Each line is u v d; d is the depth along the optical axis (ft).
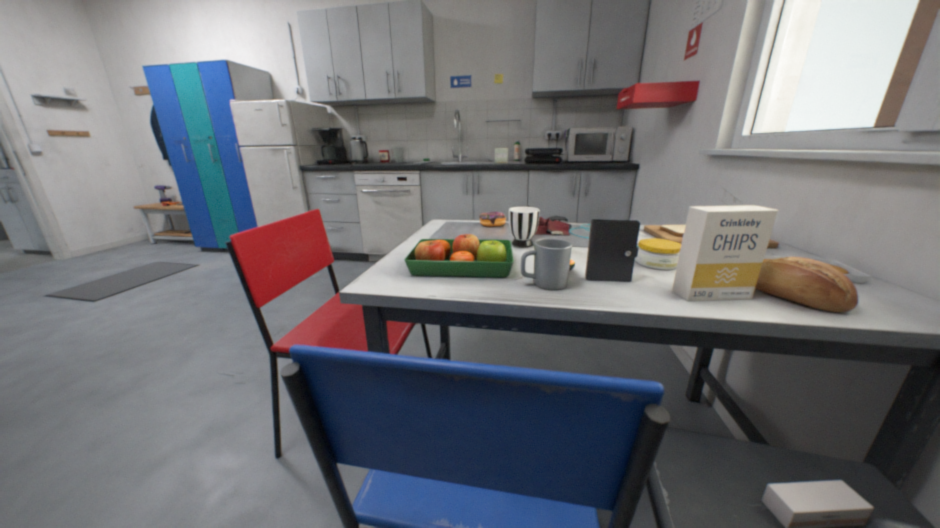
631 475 1.137
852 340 1.774
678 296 2.148
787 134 3.629
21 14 9.764
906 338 1.722
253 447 3.898
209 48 10.786
